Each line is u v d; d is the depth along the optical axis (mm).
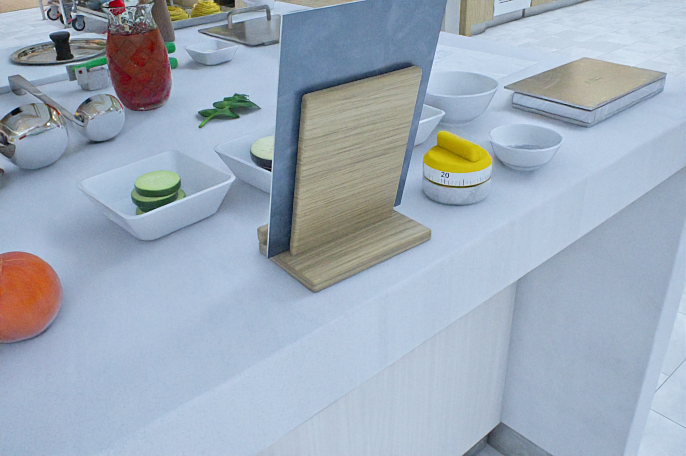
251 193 667
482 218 603
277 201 494
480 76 845
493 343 1295
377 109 488
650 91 885
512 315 1309
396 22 458
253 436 456
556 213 657
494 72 1022
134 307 497
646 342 1092
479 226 590
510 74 1010
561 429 1319
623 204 771
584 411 1254
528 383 1345
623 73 905
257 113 886
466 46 1174
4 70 1093
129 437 383
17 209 653
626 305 1097
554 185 660
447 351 1179
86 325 479
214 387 418
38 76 1050
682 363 1745
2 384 425
